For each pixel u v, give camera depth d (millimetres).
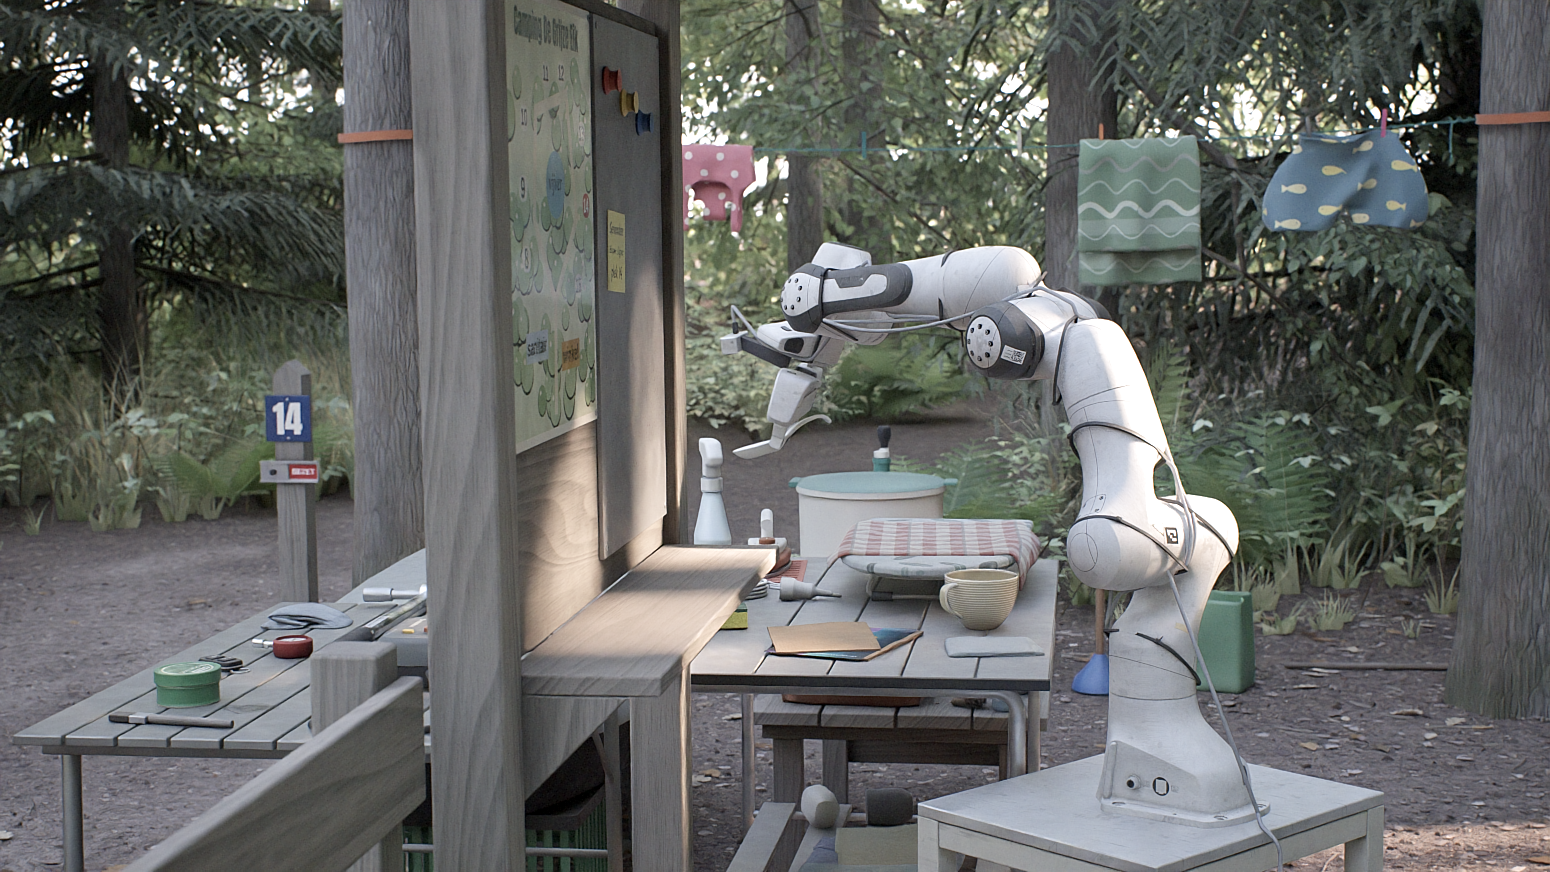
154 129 11904
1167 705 2805
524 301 2125
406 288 6173
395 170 6129
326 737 1705
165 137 11970
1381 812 2888
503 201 1996
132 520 9597
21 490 10800
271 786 1569
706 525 3429
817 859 3647
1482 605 5864
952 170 12396
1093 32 8266
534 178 2162
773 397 3302
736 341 3356
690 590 2510
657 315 2780
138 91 11373
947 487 8132
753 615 3444
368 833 1779
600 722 2064
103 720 2874
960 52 17485
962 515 7488
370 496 6238
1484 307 5841
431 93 1951
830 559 3544
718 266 17451
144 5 11088
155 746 2777
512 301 2081
